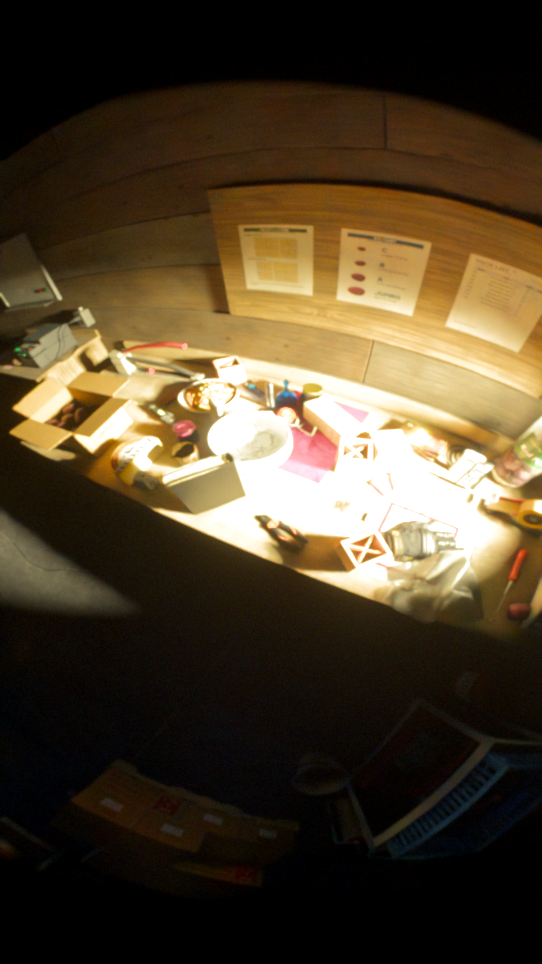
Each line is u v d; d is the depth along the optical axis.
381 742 1.118
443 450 0.954
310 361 1.054
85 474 1.035
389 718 1.200
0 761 0.895
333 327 0.836
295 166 0.293
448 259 0.441
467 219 0.300
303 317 0.842
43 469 2.146
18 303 1.214
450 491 0.920
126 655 1.466
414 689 1.278
